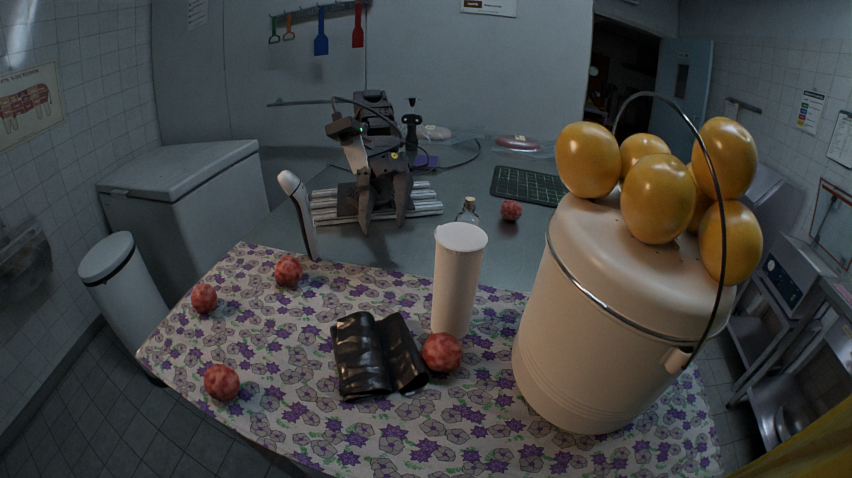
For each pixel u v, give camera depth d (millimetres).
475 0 903
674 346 152
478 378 318
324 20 1044
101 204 1138
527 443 247
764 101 1035
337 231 560
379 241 537
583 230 205
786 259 713
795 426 401
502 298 426
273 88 1259
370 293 428
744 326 1085
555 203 684
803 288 562
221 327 349
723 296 139
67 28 479
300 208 413
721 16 1224
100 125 995
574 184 234
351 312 396
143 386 950
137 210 981
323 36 1044
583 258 194
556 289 227
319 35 1043
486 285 450
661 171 153
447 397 297
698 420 217
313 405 278
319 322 378
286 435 243
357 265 479
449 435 260
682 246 189
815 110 546
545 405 255
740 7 929
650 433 226
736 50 1198
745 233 119
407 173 385
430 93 1157
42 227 673
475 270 308
